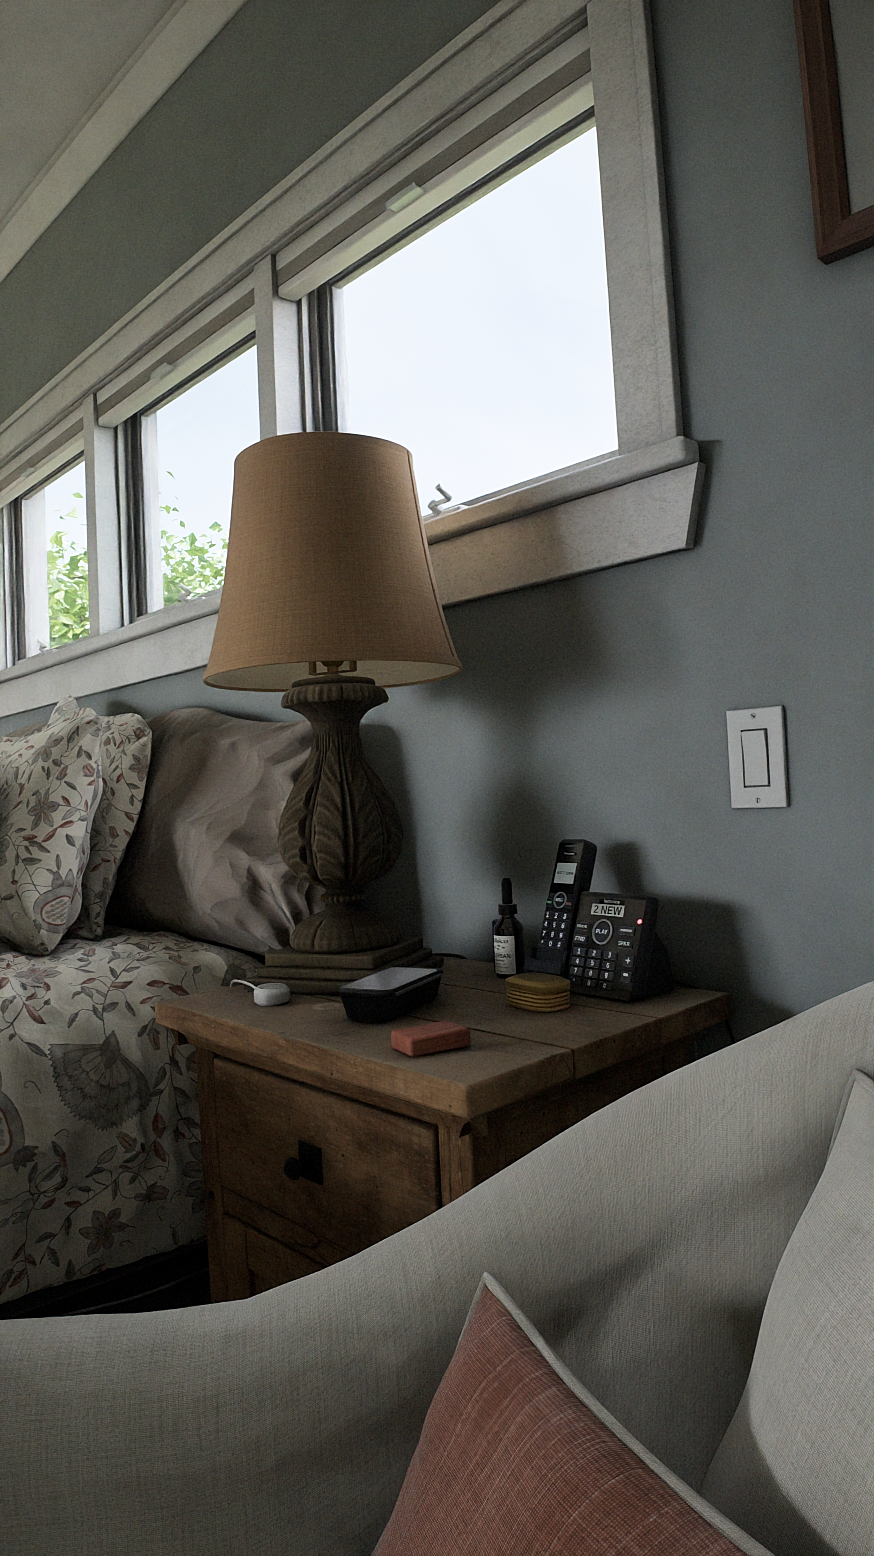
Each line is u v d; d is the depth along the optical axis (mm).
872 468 1000
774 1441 429
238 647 1178
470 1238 651
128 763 1756
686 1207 611
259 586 1180
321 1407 601
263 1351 621
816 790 1055
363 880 1264
